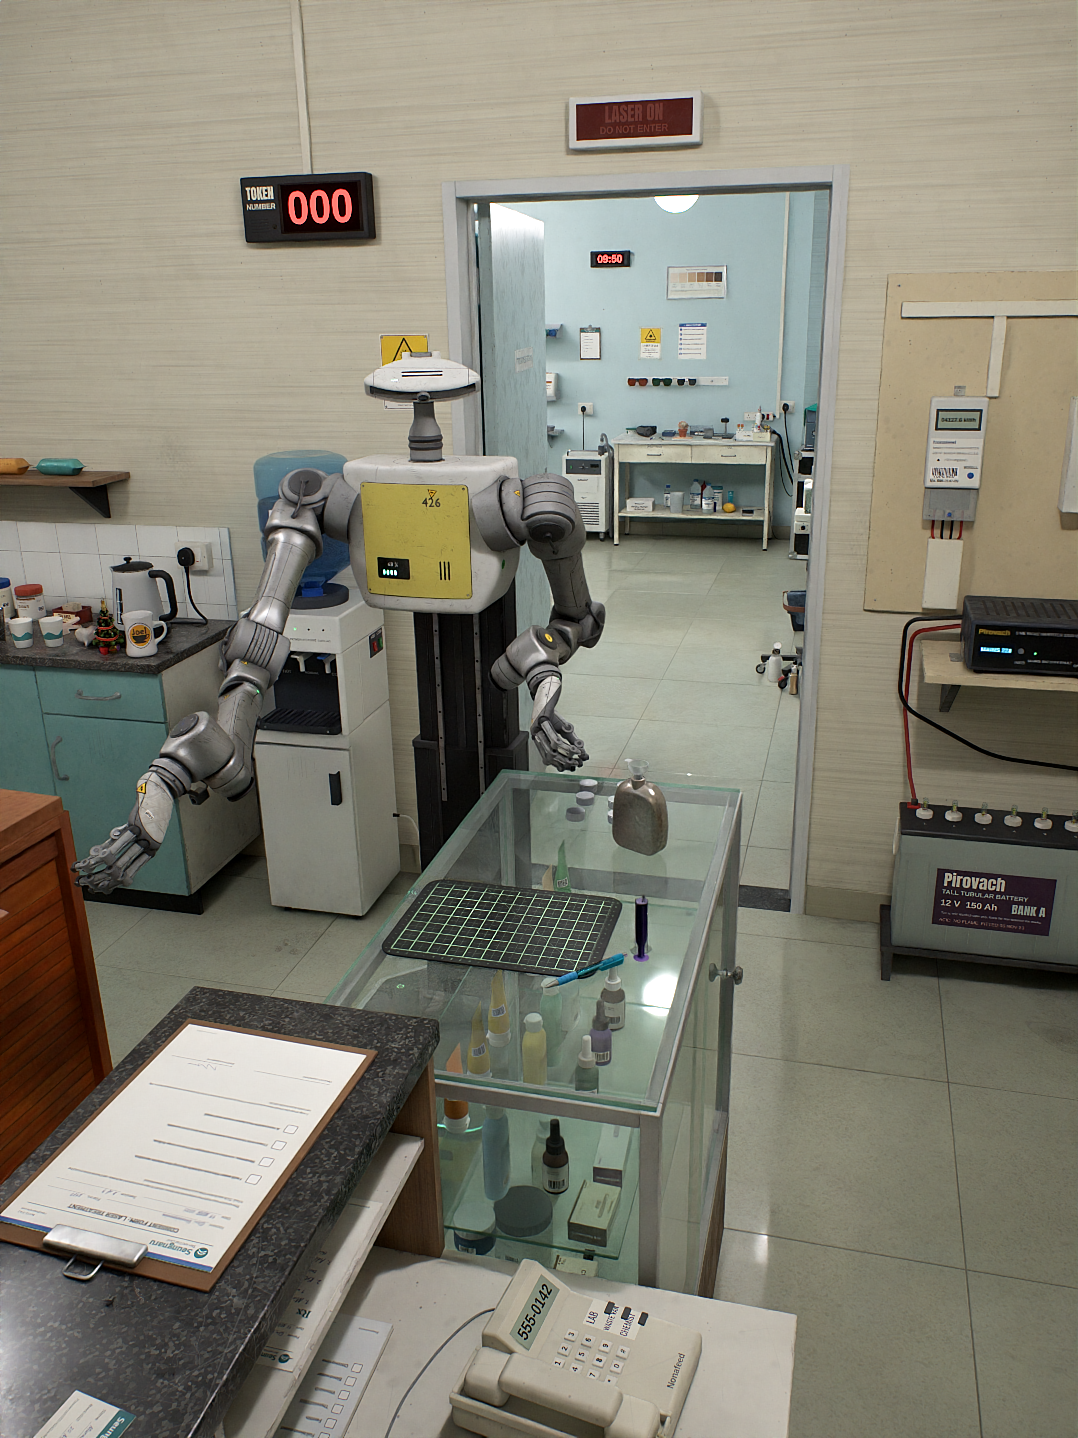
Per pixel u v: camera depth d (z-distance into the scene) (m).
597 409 9.189
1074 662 2.878
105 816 3.590
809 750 3.443
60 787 3.598
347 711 3.391
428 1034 1.248
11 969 2.047
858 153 2.905
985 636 2.911
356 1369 1.218
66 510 3.822
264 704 3.503
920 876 3.160
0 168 3.488
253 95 3.231
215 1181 1.037
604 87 3.001
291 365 3.462
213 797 3.713
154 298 3.502
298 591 3.514
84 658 3.406
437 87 3.103
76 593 3.904
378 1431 1.159
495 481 2.139
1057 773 3.289
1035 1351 2.116
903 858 3.155
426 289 3.288
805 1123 2.713
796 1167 2.577
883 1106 2.764
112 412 3.662
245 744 1.831
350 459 3.513
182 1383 0.847
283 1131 1.098
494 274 3.414
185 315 3.495
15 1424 0.817
